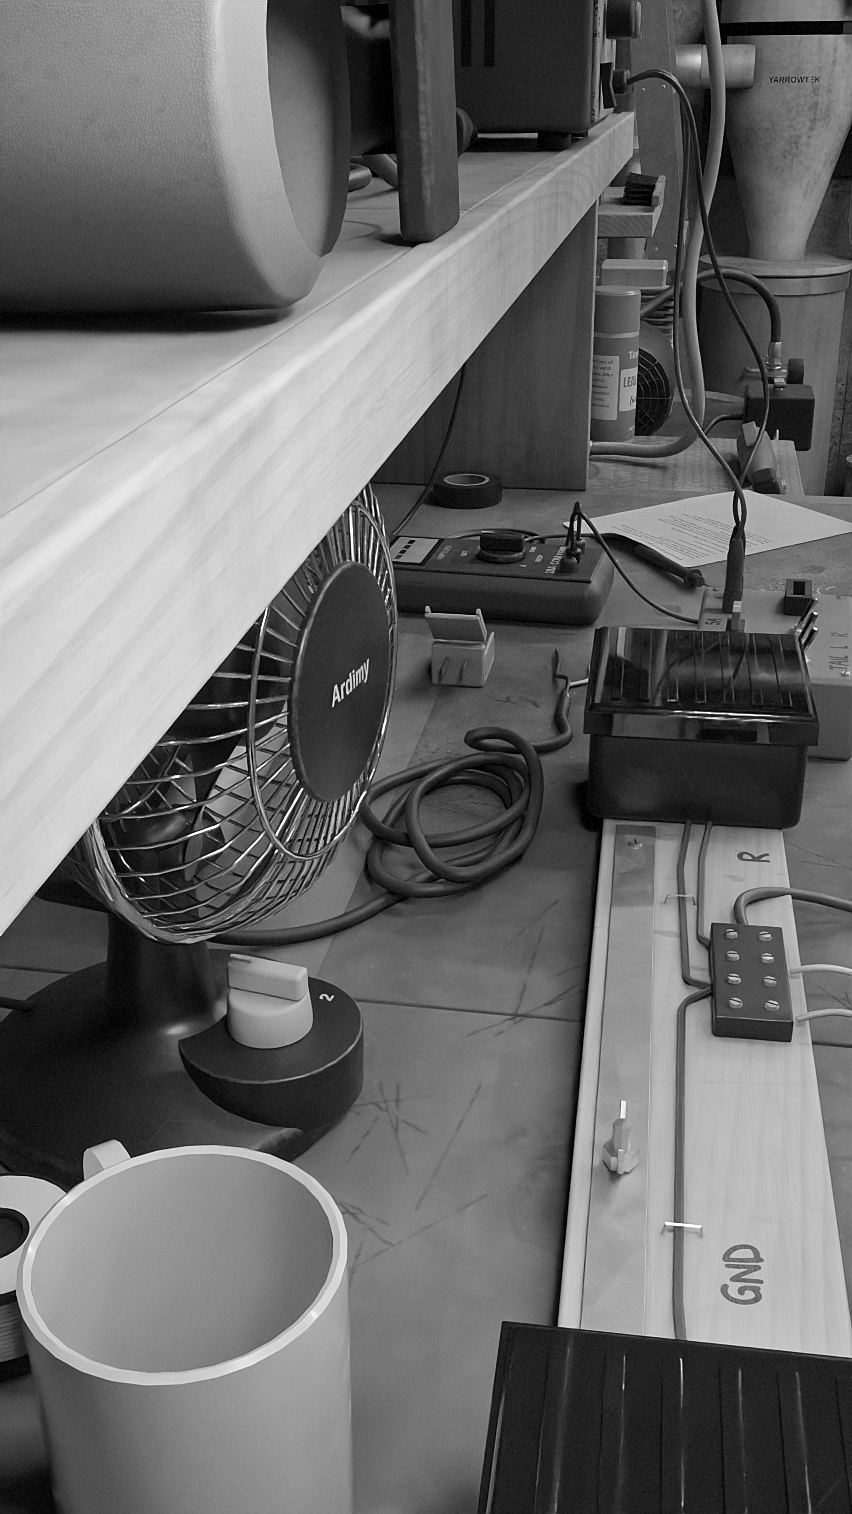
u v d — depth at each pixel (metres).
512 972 0.658
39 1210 0.478
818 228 4.197
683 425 2.275
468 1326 0.475
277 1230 0.412
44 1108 0.542
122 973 0.552
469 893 0.720
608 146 0.963
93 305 0.280
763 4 3.637
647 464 1.862
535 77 0.766
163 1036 0.553
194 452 0.199
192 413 0.213
